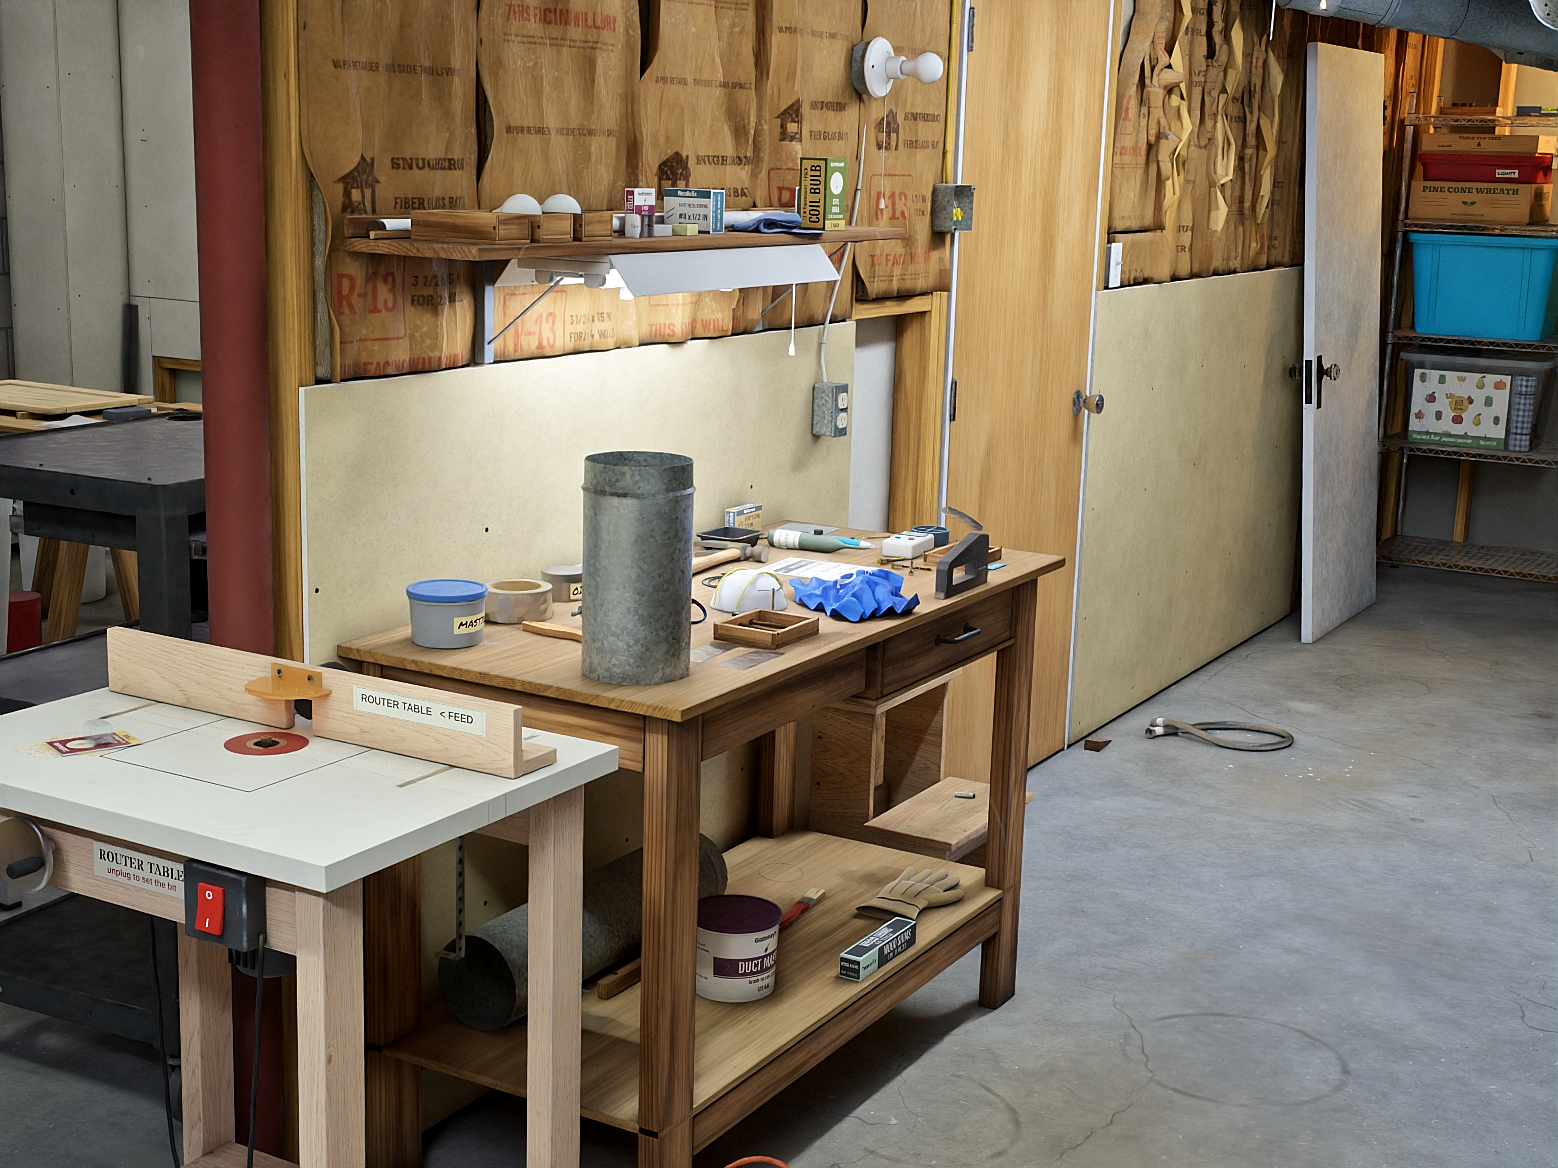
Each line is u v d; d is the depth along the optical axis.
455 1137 3.350
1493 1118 3.532
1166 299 5.815
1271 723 5.940
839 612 3.230
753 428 3.946
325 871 2.094
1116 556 5.741
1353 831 5.008
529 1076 2.572
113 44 7.724
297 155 2.826
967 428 4.795
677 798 2.802
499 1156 3.291
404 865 3.107
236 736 2.524
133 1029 3.325
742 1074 3.065
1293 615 7.352
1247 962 4.174
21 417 5.862
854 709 4.135
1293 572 7.346
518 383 3.295
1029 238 4.957
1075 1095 3.563
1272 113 6.322
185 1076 2.897
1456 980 4.119
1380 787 5.366
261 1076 3.019
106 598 7.068
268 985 2.999
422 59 2.981
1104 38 5.192
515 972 3.133
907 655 3.369
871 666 3.285
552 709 2.852
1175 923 4.372
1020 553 3.819
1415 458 8.332
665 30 3.515
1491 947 4.298
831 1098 3.523
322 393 2.910
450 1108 3.393
